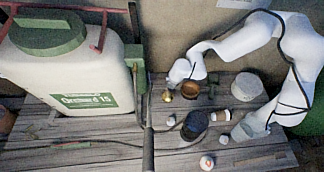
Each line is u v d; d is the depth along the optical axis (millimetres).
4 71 393
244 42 452
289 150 802
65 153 651
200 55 612
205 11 621
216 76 941
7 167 600
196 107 851
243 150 768
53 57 394
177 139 748
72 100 535
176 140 745
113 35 471
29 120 696
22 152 631
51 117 645
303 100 468
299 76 486
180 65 571
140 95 756
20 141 650
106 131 720
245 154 759
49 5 439
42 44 356
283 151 788
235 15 653
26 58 382
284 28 419
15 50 386
